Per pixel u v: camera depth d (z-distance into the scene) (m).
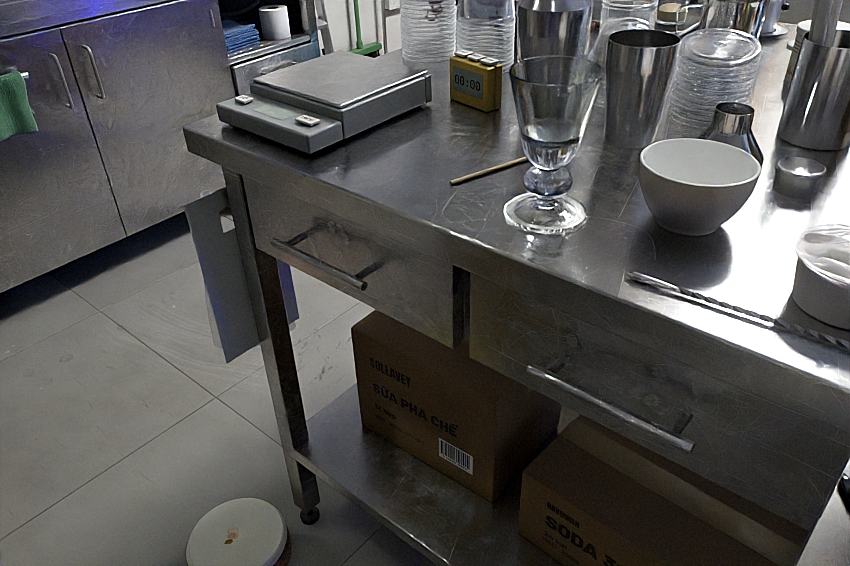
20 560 1.389
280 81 0.945
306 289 2.153
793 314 0.562
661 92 0.798
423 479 1.229
